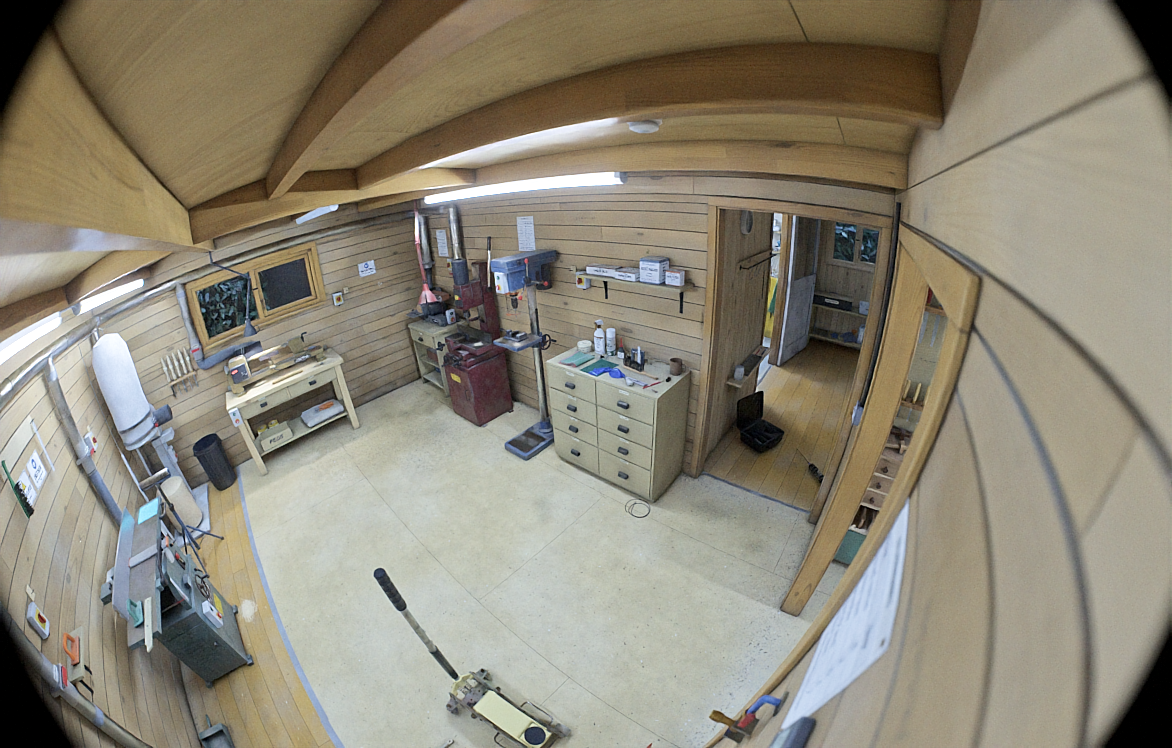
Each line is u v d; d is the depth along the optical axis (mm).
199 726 715
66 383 900
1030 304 132
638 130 1075
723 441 3350
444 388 4270
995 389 170
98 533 850
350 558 2226
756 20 394
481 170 2123
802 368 4535
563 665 1655
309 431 3335
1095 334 59
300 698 1218
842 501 1396
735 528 2442
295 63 390
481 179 2151
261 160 925
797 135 998
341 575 2081
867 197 1535
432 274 4499
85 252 468
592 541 2451
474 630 1836
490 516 2677
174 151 417
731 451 3212
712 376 2607
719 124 1039
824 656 363
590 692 1508
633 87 648
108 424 1473
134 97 163
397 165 1313
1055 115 64
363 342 4071
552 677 1590
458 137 1026
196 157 536
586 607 1990
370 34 357
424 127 1069
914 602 190
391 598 1034
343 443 3494
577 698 1479
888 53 344
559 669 1633
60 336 829
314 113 577
